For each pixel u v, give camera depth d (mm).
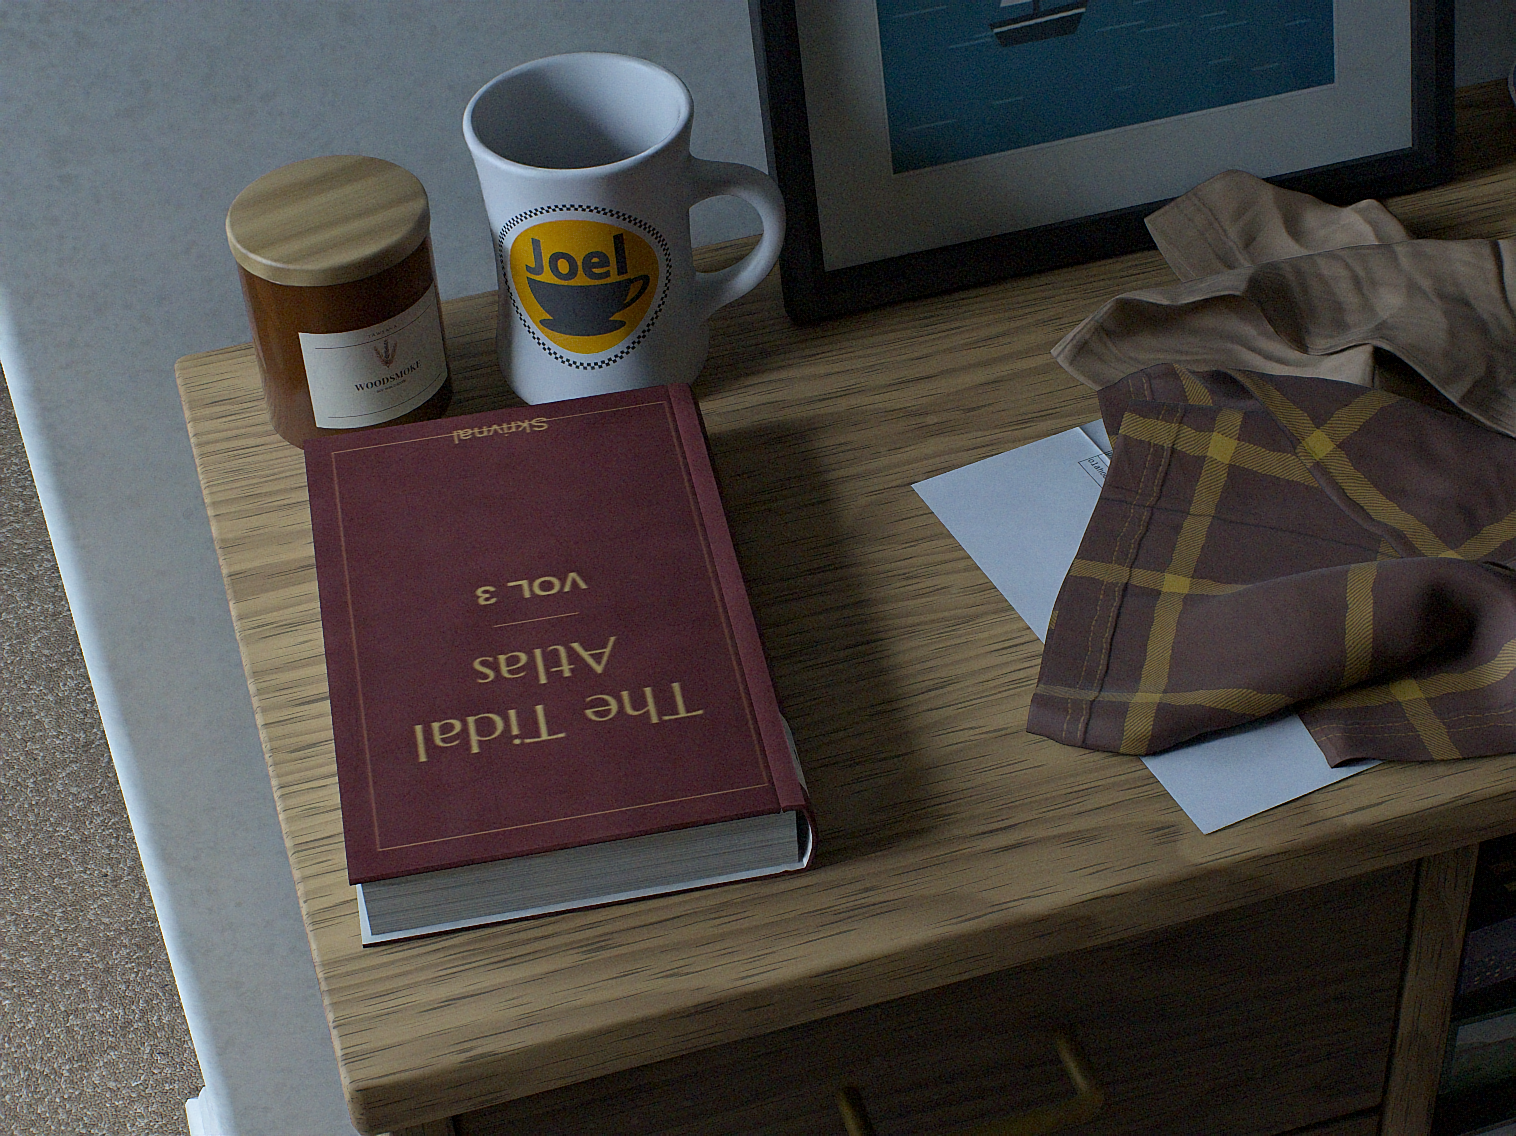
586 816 920
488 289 1238
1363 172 1212
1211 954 985
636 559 1016
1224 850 940
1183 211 1192
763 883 939
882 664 1016
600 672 972
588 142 1133
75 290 1178
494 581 1011
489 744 948
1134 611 1026
